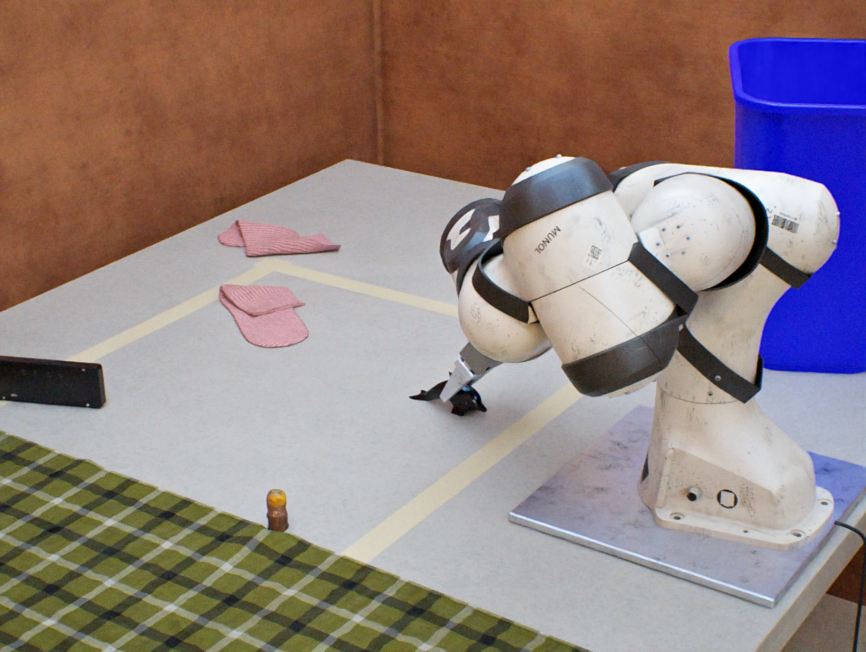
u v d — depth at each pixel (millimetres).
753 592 1608
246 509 1797
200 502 1811
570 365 1364
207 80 2748
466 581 1654
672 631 1567
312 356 2175
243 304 2325
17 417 2017
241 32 2797
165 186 2717
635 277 1347
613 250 1340
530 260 1358
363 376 2114
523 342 1425
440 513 1783
